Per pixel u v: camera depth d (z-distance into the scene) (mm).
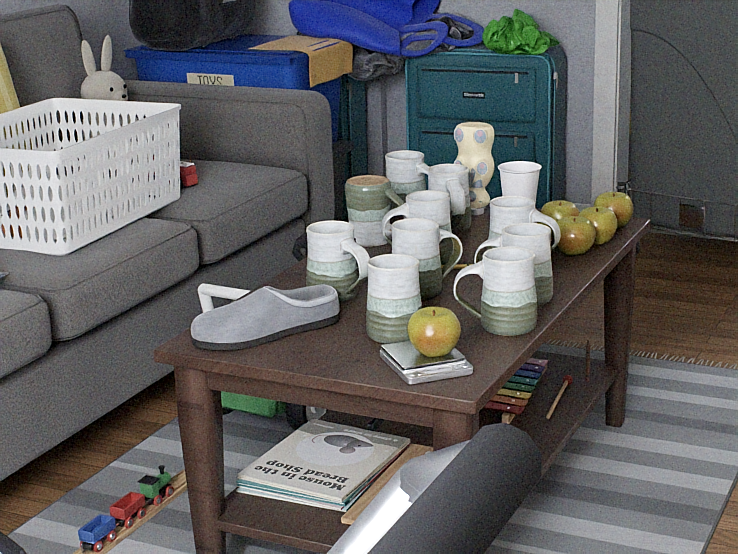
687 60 3638
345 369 1986
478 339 2087
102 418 2952
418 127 4031
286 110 3348
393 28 4048
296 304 2118
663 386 3010
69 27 3454
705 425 2806
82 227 2687
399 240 2251
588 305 3560
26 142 3033
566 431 2475
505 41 3824
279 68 3756
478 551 435
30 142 3082
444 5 4208
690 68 3641
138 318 2775
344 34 3959
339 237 2240
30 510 2549
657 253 3979
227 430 2857
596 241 2529
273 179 3237
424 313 1965
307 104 3344
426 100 3992
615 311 2725
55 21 3406
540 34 3803
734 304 3532
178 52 3870
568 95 4118
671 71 3679
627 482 2571
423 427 2511
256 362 2023
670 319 3438
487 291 2093
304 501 2233
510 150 3941
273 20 4442
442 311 1971
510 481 464
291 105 3346
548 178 3953
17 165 2608
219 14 3877
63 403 2575
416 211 2427
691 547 2330
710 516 2433
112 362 2707
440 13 4222
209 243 2956
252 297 2109
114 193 2780
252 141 3407
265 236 3260
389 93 4385
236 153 3438
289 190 3248
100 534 2359
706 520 2420
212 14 3844
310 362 2017
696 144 3694
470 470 457
